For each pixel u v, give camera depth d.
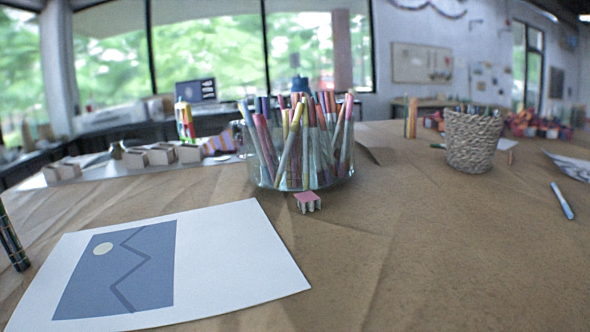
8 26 2.492
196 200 0.527
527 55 4.057
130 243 0.368
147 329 0.214
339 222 0.416
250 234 0.395
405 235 0.361
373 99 3.686
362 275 0.292
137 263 0.320
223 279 0.297
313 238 0.378
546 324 0.154
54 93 2.436
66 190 0.617
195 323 0.230
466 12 3.401
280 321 0.235
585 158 0.579
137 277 0.291
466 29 3.565
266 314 0.245
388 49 3.469
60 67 2.368
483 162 0.539
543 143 0.790
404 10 3.299
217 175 0.671
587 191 0.374
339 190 0.536
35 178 0.761
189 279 0.295
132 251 0.347
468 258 0.287
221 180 0.634
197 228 0.417
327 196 0.512
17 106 18.411
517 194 0.428
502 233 0.320
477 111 0.549
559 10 3.878
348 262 0.319
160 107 3.042
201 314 0.241
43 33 2.114
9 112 17.151
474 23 3.550
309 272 0.307
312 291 0.275
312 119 0.464
